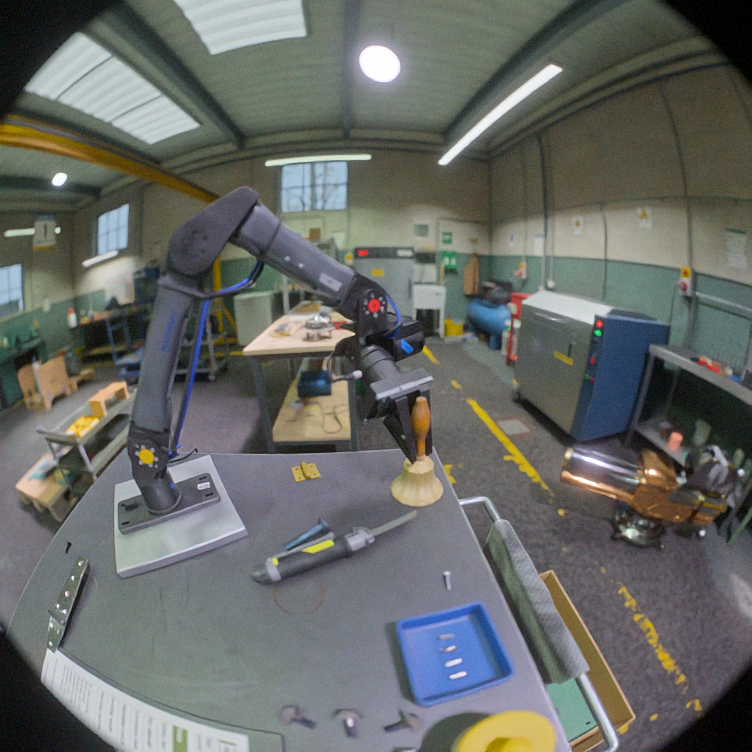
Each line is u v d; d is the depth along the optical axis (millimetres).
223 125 2776
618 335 1526
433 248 5017
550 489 1535
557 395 2036
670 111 867
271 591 263
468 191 4696
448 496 435
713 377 991
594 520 1232
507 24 1104
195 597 226
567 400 1914
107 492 342
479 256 5162
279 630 215
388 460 528
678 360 1284
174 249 243
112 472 395
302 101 2879
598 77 1403
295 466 502
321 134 3986
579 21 621
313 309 2570
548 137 2736
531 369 2394
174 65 1147
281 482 457
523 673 157
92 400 1125
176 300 273
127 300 4352
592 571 932
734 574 440
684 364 1232
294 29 1254
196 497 360
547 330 2124
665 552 856
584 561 1000
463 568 305
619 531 1060
